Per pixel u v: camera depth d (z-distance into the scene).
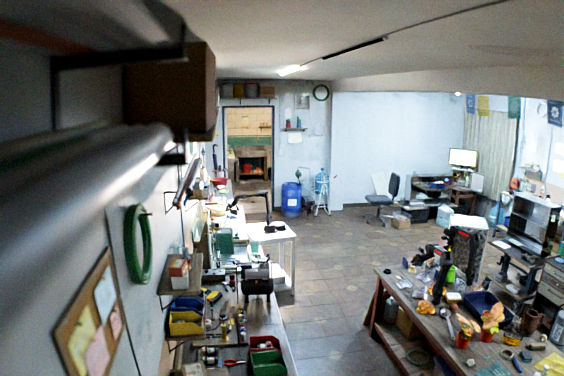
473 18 1.126
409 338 2.866
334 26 1.573
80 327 0.634
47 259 0.155
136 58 0.586
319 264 4.863
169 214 2.072
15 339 0.401
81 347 0.620
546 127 4.849
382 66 3.364
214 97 1.436
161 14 1.262
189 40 1.941
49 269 0.160
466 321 1.914
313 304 3.880
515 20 1.027
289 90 6.561
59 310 0.568
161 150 0.530
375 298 3.159
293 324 3.511
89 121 0.786
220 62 3.301
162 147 0.532
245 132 9.751
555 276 2.799
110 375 0.784
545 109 4.824
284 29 1.687
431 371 2.458
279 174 6.957
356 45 2.055
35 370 0.437
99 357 0.704
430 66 2.963
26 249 0.137
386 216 6.491
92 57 0.569
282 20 1.475
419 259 2.639
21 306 0.128
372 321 3.217
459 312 2.344
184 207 2.896
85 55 0.566
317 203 7.245
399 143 7.201
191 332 1.624
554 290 2.795
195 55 1.061
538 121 5.023
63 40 0.436
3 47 0.389
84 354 0.629
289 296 4.051
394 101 6.945
